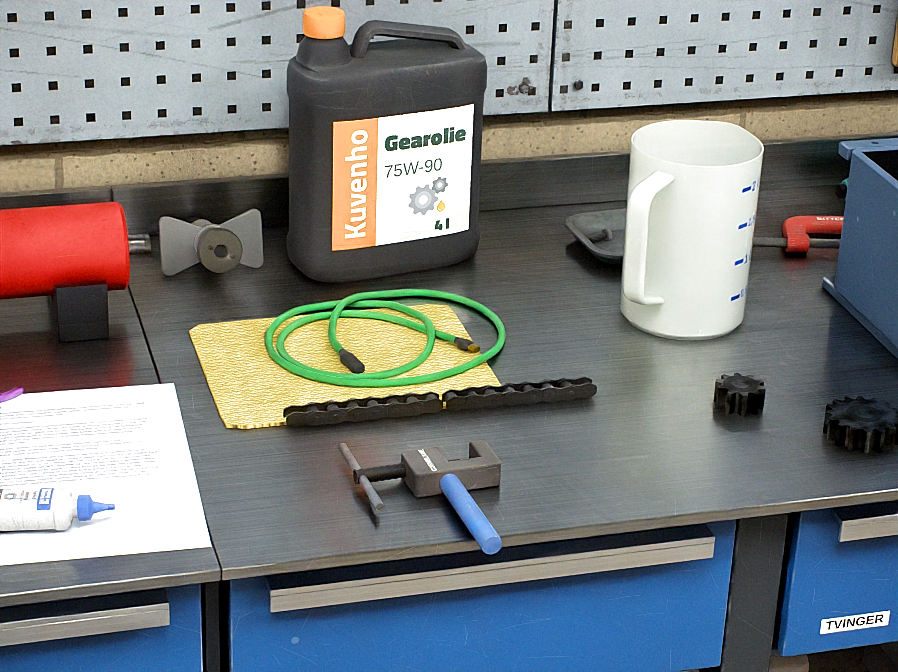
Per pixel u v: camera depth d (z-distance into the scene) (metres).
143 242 2.051
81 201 2.223
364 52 2.104
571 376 1.993
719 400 1.939
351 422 1.892
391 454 1.841
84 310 2.009
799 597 1.880
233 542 1.698
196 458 1.822
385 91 2.089
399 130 2.116
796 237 2.274
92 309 2.011
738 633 1.892
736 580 1.864
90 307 2.010
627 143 2.393
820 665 2.831
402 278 2.186
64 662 1.694
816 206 2.413
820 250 2.295
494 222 2.334
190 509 1.741
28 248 1.988
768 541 1.854
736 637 1.894
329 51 2.071
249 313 2.094
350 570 1.725
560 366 2.011
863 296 2.098
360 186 2.124
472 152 2.173
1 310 2.080
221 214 2.275
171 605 1.698
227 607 1.859
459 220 2.198
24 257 1.987
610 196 2.399
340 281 2.168
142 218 2.251
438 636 1.787
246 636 1.732
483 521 1.702
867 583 1.895
